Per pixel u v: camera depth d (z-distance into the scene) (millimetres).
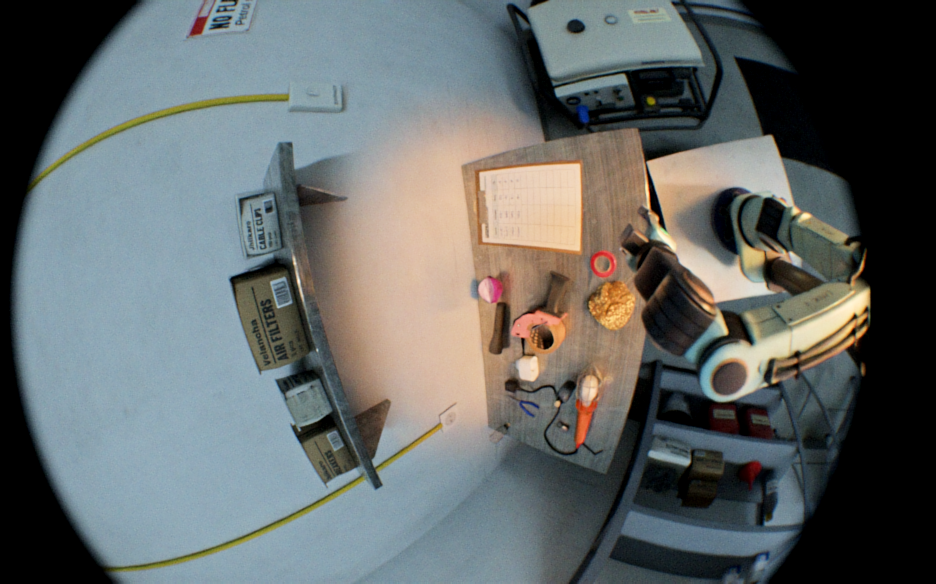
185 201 288
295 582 428
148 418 247
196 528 268
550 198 573
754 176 248
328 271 512
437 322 747
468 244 803
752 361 77
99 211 149
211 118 277
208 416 346
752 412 556
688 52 248
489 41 782
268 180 336
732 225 301
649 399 1081
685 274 120
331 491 543
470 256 816
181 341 312
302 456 491
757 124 312
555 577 527
